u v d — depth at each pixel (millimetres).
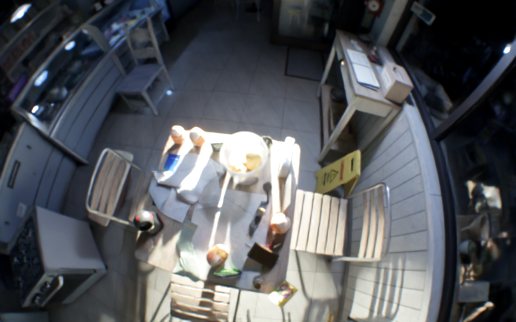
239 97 2082
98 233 1380
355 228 1366
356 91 926
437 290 452
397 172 939
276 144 972
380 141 1178
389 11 877
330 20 2268
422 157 722
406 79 796
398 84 801
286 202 674
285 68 2337
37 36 1001
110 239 1372
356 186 1495
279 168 844
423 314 429
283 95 2110
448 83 2311
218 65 2351
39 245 573
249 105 2031
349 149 1576
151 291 1222
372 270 969
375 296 835
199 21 3117
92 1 1740
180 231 774
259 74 2267
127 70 2039
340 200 1181
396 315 592
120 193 1406
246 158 801
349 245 1398
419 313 456
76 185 1570
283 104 2050
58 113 1108
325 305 1233
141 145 1802
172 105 2034
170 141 969
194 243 759
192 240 764
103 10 1264
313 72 2325
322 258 1404
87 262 1014
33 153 922
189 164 908
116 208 1372
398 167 934
